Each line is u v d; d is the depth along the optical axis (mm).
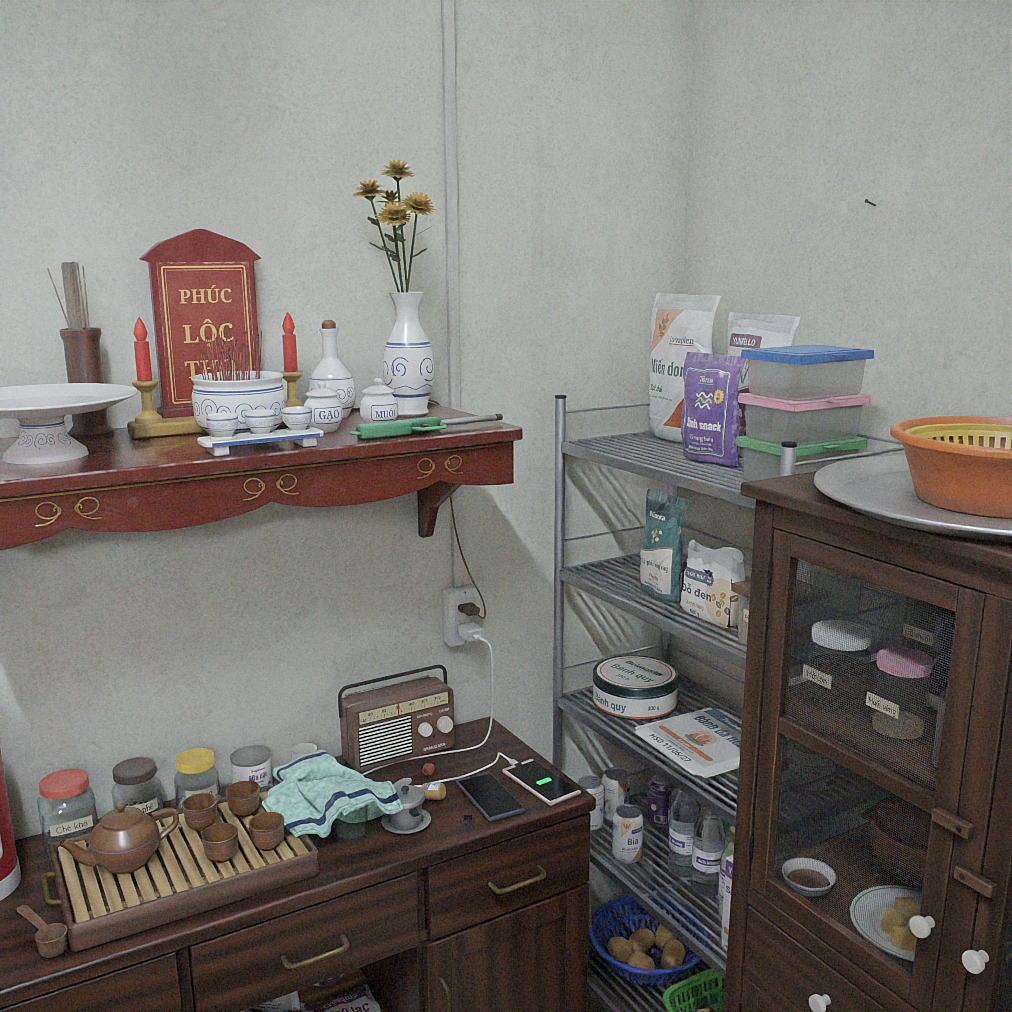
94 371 1598
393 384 1783
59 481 1331
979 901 1252
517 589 2208
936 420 1455
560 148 2023
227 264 1688
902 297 1761
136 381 1595
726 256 2129
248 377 1605
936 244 1688
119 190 1626
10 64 1510
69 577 1719
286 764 1858
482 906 1806
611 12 2014
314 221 1800
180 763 1809
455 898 1770
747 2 1981
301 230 1792
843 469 1495
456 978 1819
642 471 1886
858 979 1450
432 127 1875
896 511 1225
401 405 1799
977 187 1609
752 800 1598
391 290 1905
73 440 1463
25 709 1729
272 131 1729
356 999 1943
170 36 1614
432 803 1869
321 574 1960
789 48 1905
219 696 1907
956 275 1663
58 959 1450
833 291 1893
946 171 1653
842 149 1830
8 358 1597
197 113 1660
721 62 2065
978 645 1208
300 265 1805
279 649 1949
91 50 1561
